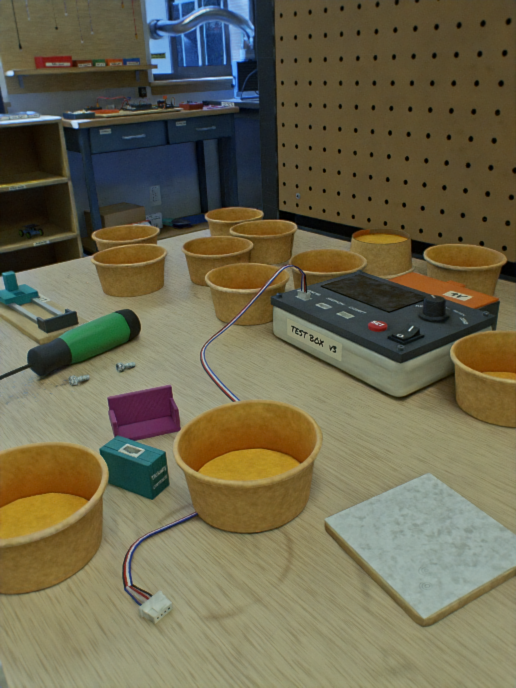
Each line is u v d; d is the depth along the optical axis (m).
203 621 0.250
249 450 0.345
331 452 0.354
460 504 0.301
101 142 2.931
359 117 0.705
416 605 0.247
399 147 0.675
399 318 0.438
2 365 0.474
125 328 0.492
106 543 0.293
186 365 0.462
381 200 0.716
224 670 0.230
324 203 0.789
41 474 0.314
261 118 0.832
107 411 0.405
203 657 0.235
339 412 0.393
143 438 0.373
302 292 0.480
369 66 0.674
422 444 0.358
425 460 0.344
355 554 0.275
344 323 0.433
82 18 3.056
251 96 3.664
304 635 0.242
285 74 0.774
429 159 0.650
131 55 3.273
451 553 0.272
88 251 3.226
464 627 0.243
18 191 3.118
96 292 0.619
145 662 0.234
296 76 0.761
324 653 0.235
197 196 3.830
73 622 0.252
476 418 0.380
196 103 3.231
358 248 0.629
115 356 0.481
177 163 3.668
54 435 0.381
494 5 0.552
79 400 0.420
